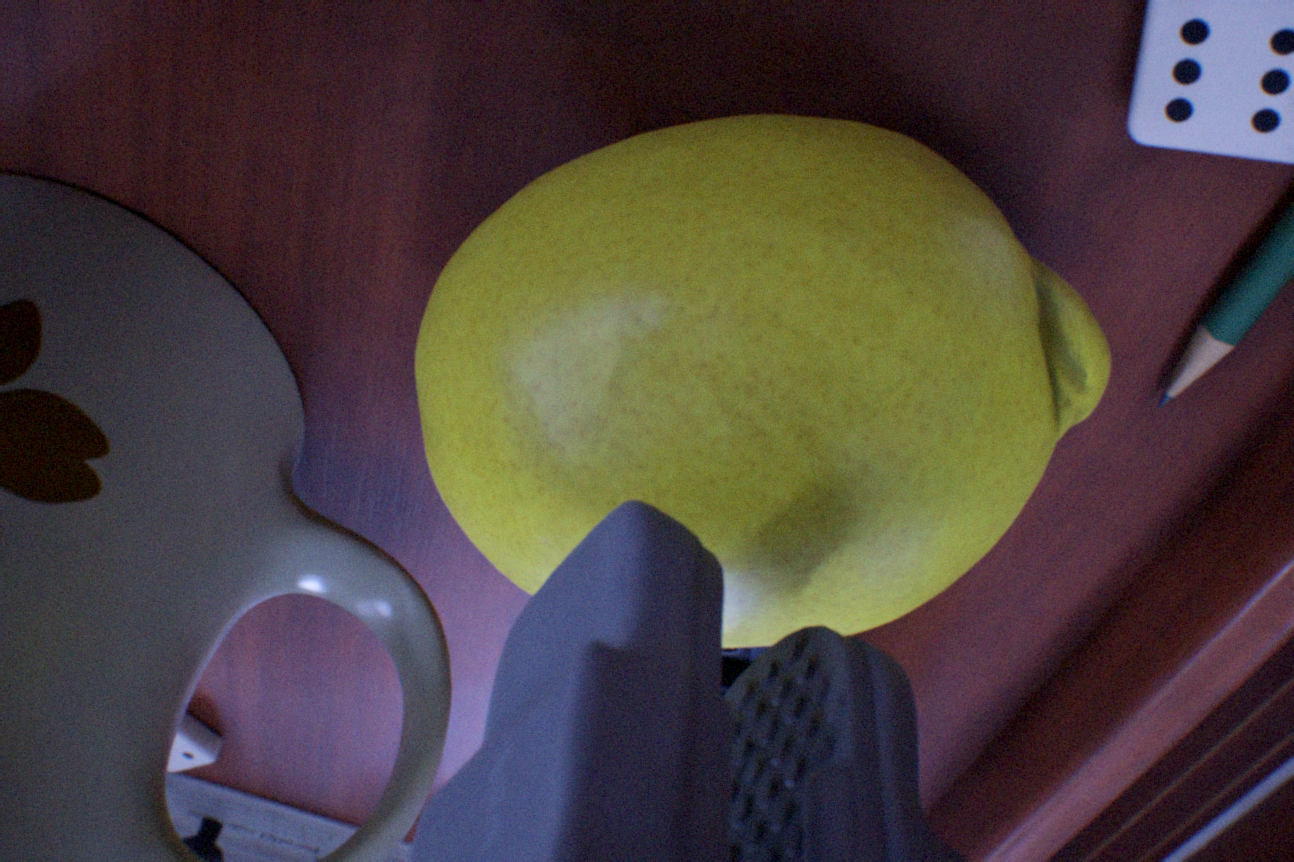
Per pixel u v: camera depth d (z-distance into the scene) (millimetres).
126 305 220
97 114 218
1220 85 165
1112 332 210
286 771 380
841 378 148
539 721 107
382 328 242
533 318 157
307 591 259
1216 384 213
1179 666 225
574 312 154
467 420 167
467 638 310
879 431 149
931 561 162
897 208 154
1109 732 244
